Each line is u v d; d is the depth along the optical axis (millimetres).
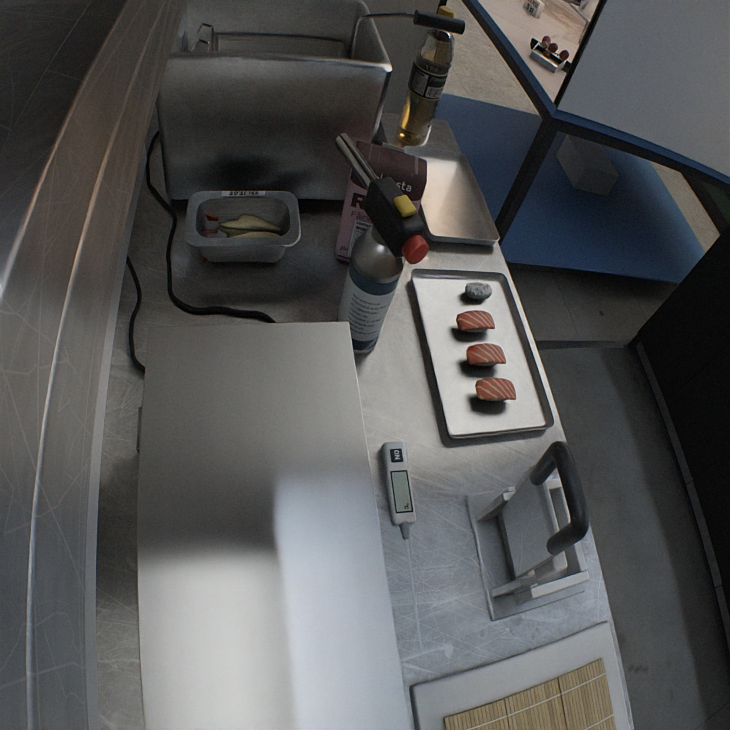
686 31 982
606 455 1792
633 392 1995
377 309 592
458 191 902
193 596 321
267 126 653
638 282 2414
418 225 480
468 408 664
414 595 519
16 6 125
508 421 668
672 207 2539
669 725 1281
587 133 1315
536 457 652
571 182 2289
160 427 377
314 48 771
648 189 2550
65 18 121
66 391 71
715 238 3033
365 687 315
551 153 2401
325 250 753
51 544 60
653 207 2451
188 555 335
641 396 1996
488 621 528
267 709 294
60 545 63
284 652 317
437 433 637
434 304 743
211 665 301
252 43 759
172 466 364
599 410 1896
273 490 374
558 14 1849
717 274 1545
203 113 611
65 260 71
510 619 533
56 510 63
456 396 670
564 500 566
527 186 1485
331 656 322
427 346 694
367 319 605
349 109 654
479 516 568
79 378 78
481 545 561
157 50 133
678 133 1293
